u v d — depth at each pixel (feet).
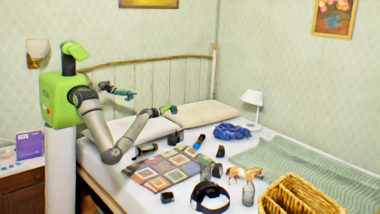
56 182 6.366
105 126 5.480
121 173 6.973
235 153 7.988
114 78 8.977
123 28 9.023
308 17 8.570
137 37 9.340
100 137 5.347
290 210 5.495
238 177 6.993
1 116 7.700
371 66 7.574
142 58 9.582
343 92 8.113
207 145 8.331
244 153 7.855
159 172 6.924
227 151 8.073
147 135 8.199
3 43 7.411
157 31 9.706
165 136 8.734
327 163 7.565
